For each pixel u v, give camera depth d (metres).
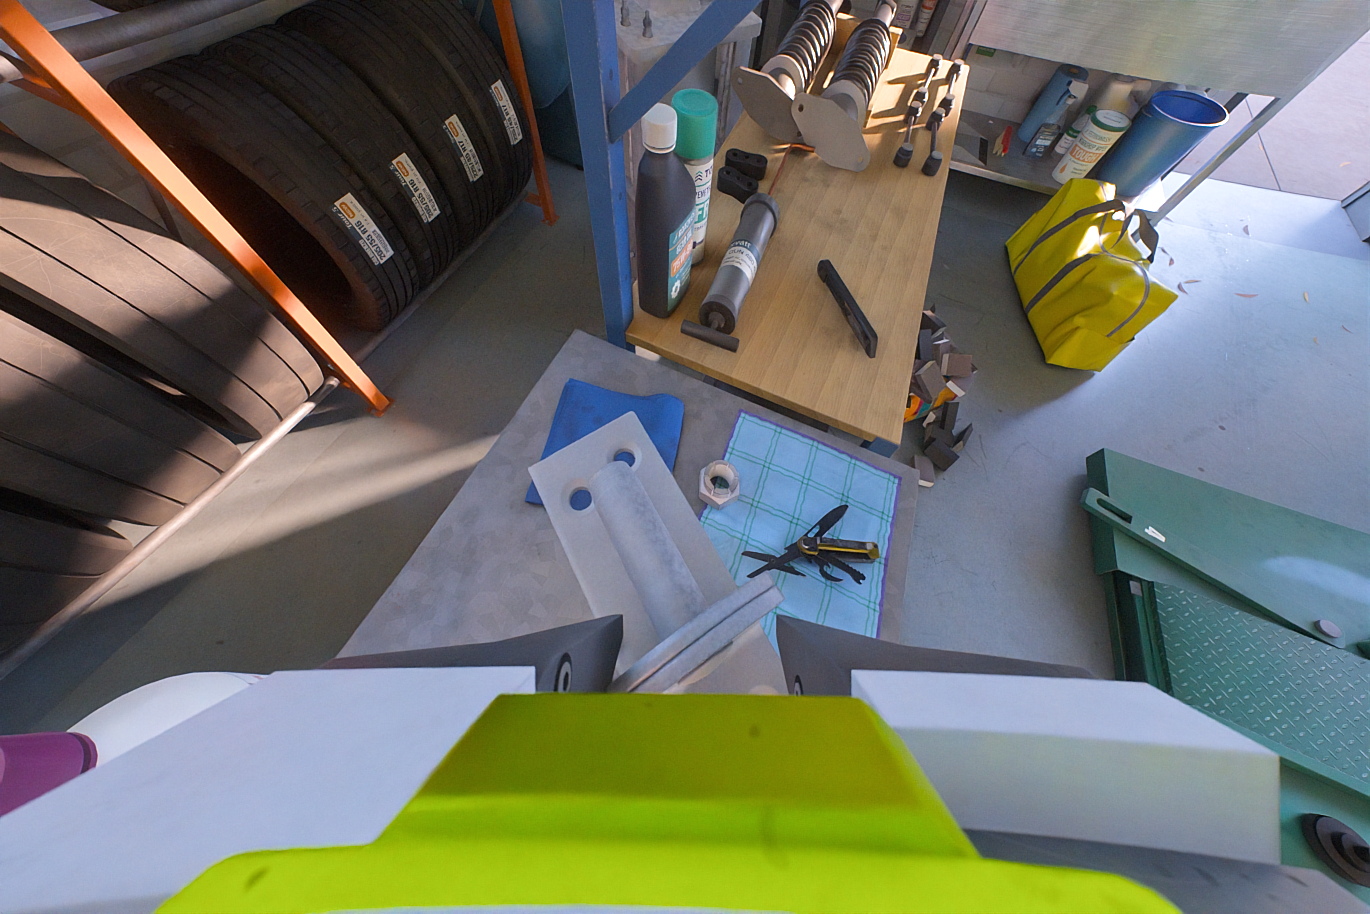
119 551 1.062
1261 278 2.247
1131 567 1.374
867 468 0.514
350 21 1.307
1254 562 1.416
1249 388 1.903
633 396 0.529
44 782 0.170
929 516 1.515
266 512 1.343
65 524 1.123
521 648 0.074
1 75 0.814
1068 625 1.377
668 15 1.172
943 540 1.476
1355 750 1.168
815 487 0.496
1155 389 1.871
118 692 1.123
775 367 0.631
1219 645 1.256
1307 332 2.081
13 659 1.053
